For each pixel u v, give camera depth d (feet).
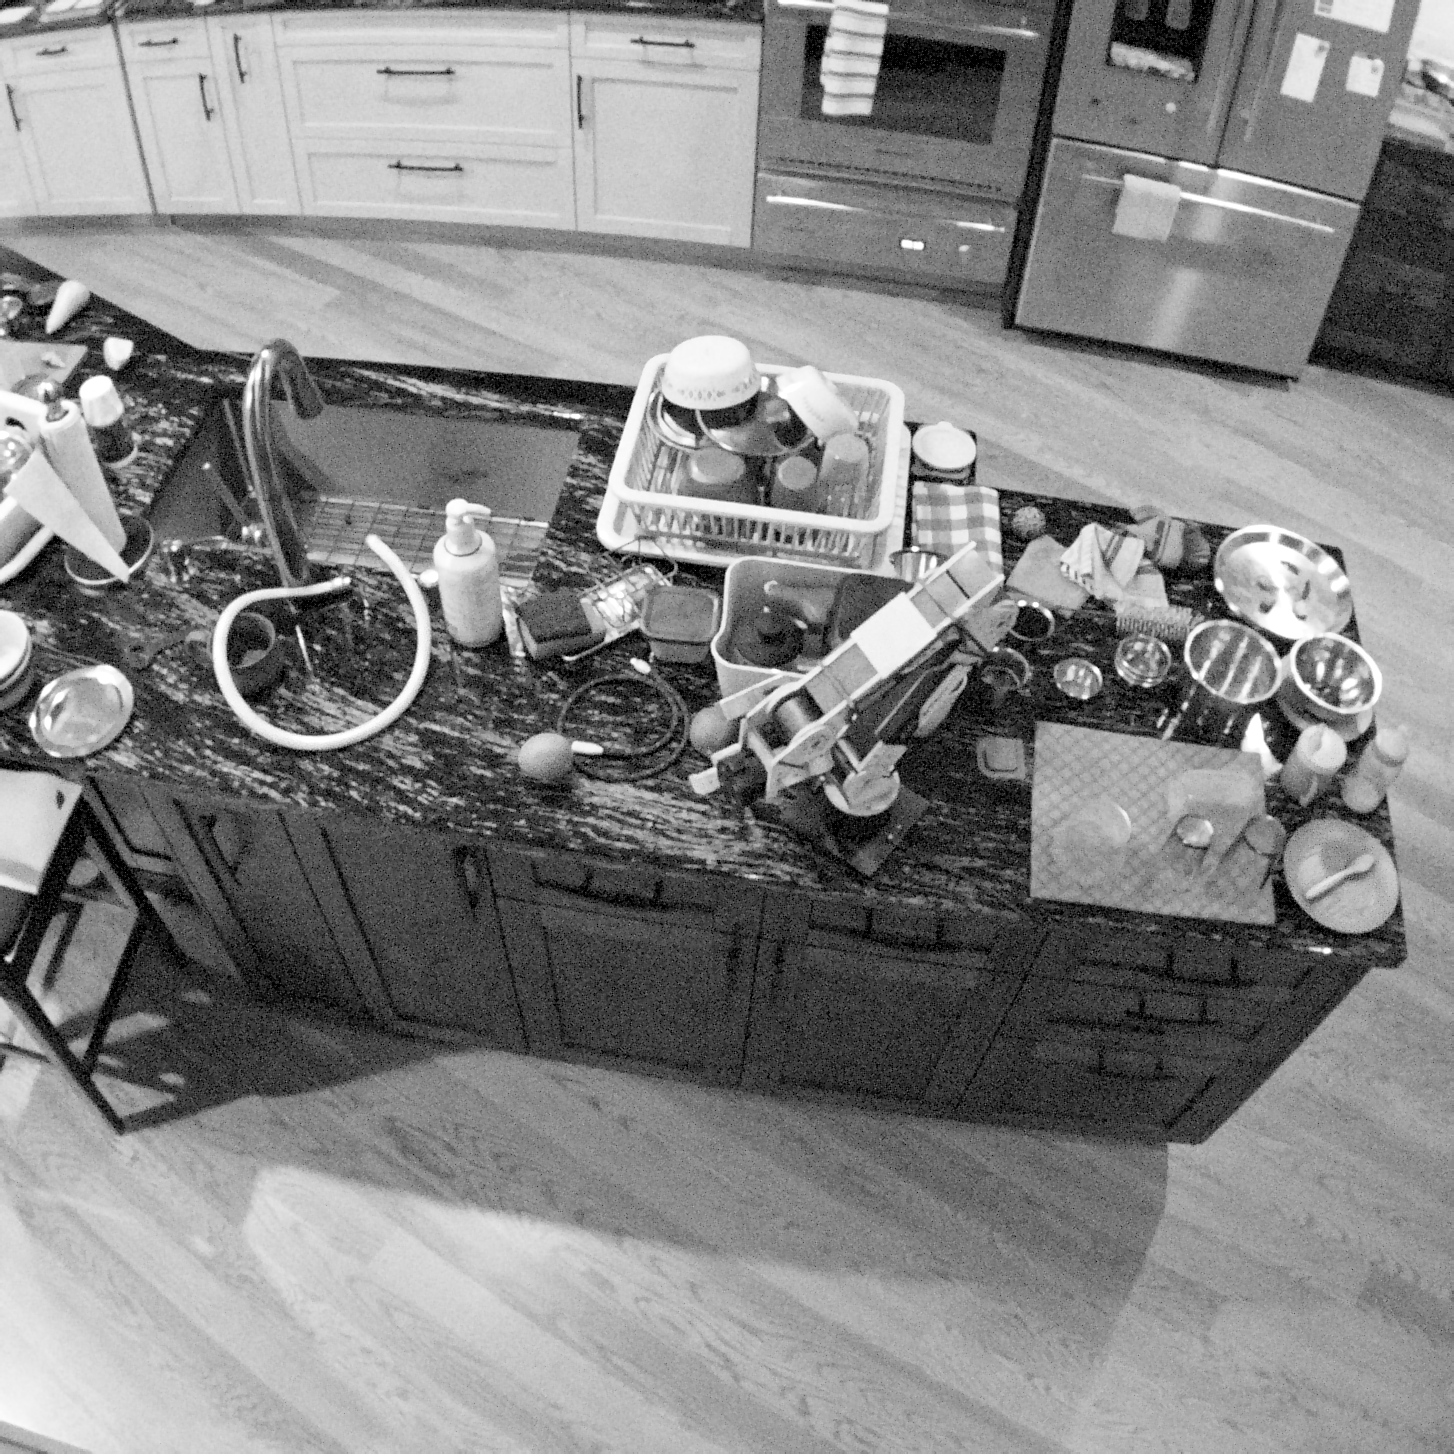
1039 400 12.101
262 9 11.160
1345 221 10.656
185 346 7.664
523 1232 7.449
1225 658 6.239
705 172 12.260
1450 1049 8.136
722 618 6.380
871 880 5.528
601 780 5.804
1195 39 9.882
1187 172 10.692
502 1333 7.062
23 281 8.010
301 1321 7.024
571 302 12.836
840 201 12.119
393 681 6.109
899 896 5.484
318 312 12.746
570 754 5.713
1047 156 10.982
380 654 6.204
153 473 6.962
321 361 7.549
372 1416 6.698
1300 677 6.158
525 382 7.428
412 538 7.743
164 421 7.230
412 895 6.405
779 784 4.949
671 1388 6.895
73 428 5.812
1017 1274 7.319
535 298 12.873
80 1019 8.127
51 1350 6.717
